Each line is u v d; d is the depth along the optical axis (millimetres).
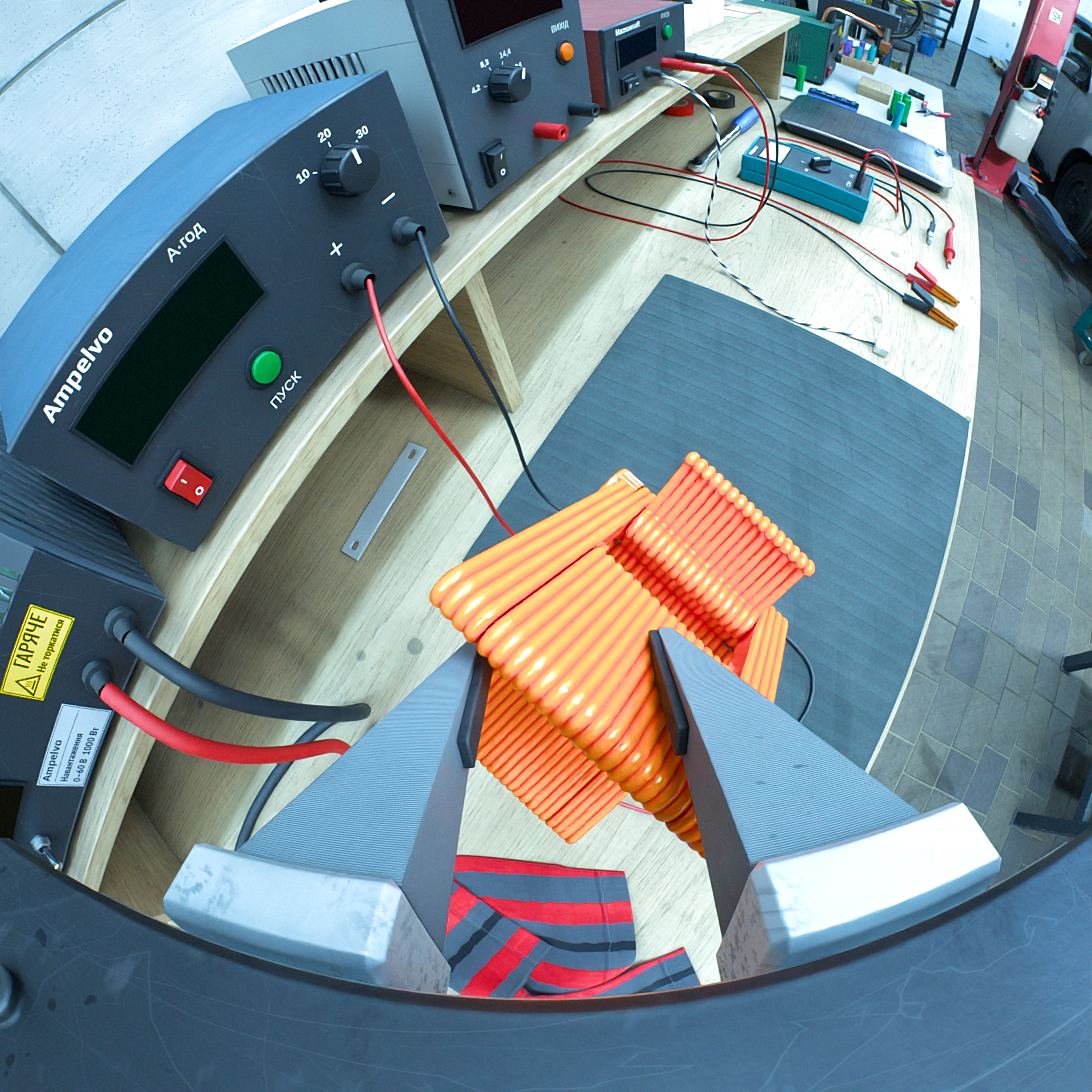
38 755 143
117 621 173
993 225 1568
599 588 112
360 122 162
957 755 958
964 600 1091
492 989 262
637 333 463
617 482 159
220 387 184
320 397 239
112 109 167
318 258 193
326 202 178
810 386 418
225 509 226
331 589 423
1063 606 1004
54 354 117
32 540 128
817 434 401
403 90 190
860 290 456
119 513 162
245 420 206
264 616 424
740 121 577
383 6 136
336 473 464
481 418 458
